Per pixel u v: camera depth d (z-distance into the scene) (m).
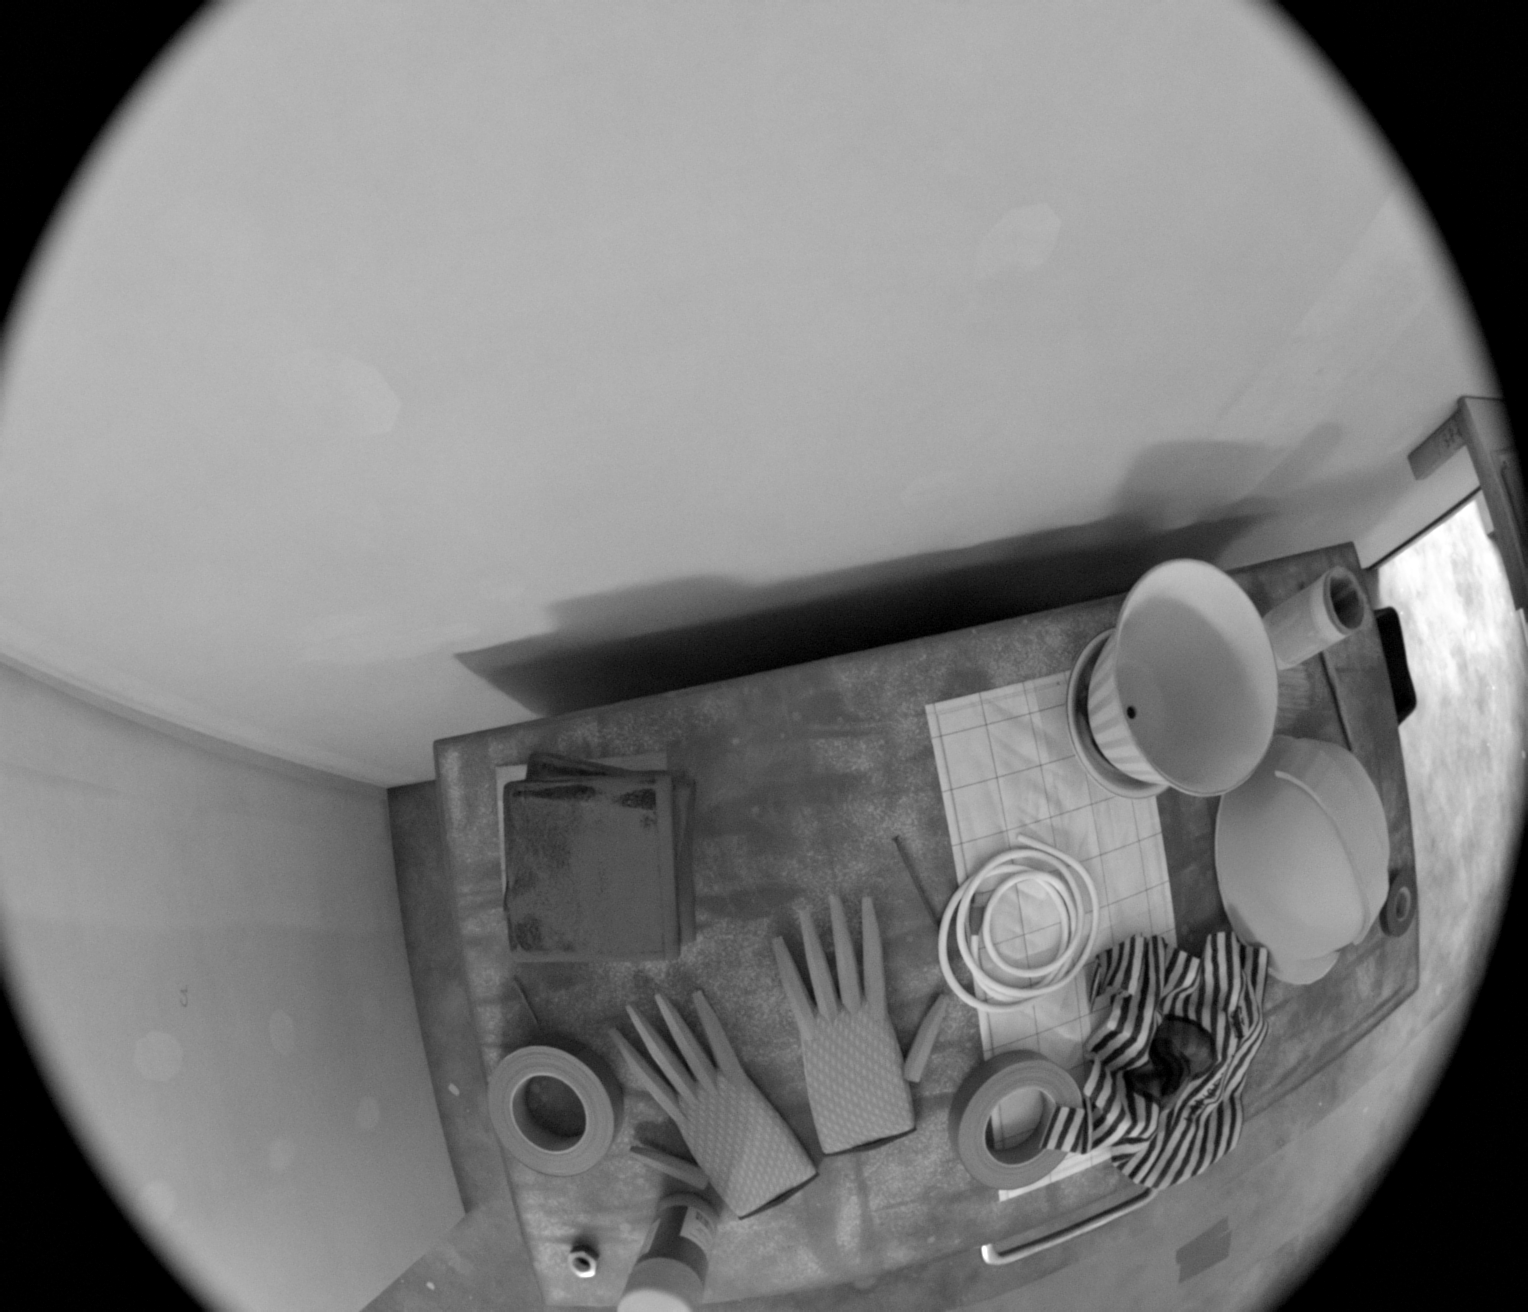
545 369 0.409
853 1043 0.632
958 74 0.252
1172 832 0.677
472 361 0.384
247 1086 0.752
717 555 0.715
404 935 1.394
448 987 1.366
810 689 0.736
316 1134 0.871
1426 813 1.278
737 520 0.653
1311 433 0.641
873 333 0.436
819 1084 0.626
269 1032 0.852
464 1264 1.205
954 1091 0.635
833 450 0.568
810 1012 0.644
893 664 0.737
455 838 0.720
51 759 0.530
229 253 0.245
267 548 0.497
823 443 0.555
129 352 0.262
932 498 0.680
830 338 0.435
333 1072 0.987
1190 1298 1.050
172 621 0.549
